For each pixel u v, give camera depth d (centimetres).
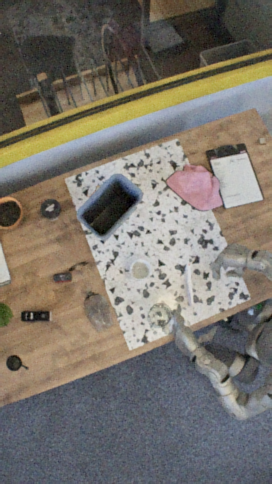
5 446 195.6
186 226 142.7
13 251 140.2
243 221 143.5
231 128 153.1
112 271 138.5
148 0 216.8
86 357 131.3
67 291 136.8
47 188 146.2
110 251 140.3
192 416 200.7
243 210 144.6
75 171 148.0
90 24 263.3
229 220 143.6
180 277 138.2
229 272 123.5
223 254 117.8
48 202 139.9
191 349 117.3
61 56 255.9
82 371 130.2
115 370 206.6
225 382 111.4
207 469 193.5
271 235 142.3
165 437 197.9
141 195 130.8
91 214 136.6
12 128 241.8
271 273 110.7
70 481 191.6
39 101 241.1
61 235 141.8
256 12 214.1
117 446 196.6
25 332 133.2
